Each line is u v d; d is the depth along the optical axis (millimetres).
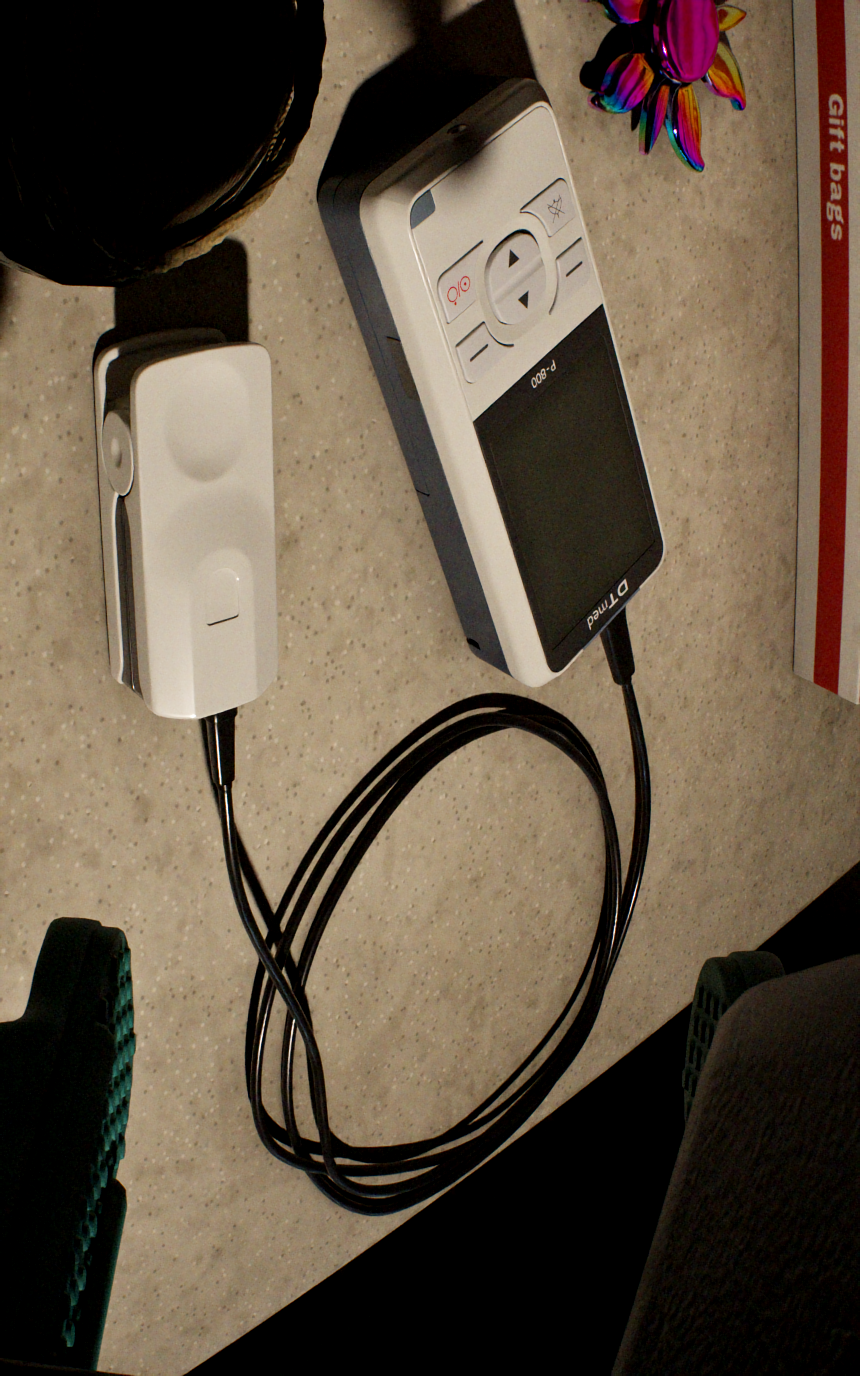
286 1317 681
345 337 324
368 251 300
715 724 454
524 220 309
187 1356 383
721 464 421
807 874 519
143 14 264
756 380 422
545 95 305
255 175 240
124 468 280
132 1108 346
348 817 359
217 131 219
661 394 396
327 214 305
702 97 375
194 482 282
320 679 347
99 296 282
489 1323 1160
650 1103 861
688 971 484
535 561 340
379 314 312
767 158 399
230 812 308
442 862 391
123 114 210
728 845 478
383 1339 1219
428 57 315
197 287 296
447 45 318
